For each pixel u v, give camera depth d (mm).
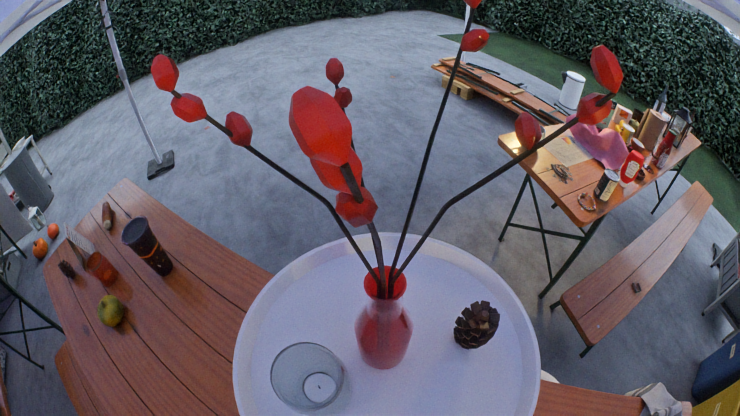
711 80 2231
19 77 2200
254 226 1792
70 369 592
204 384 473
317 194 138
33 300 1136
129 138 2769
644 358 1015
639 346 1076
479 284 396
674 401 325
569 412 410
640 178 915
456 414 271
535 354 298
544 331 1262
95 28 3156
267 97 3118
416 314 369
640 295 859
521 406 263
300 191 2010
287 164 2223
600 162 1002
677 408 294
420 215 1847
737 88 1666
